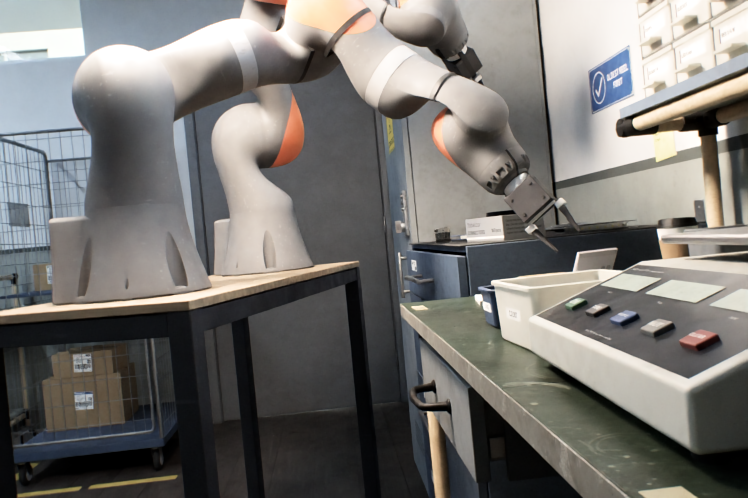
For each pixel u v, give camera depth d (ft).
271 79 4.482
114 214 3.834
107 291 3.742
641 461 1.156
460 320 3.128
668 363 1.183
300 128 5.991
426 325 3.085
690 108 3.370
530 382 1.797
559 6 6.805
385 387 13.360
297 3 4.427
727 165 4.258
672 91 3.450
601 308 1.672
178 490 9.585
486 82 7.300
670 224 3.814
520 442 2.627
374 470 6.459
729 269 1.534
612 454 1.203
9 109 12.816
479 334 2.672
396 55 4.350
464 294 4.338
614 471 1.123
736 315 1.246
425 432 6.872
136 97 3.777
